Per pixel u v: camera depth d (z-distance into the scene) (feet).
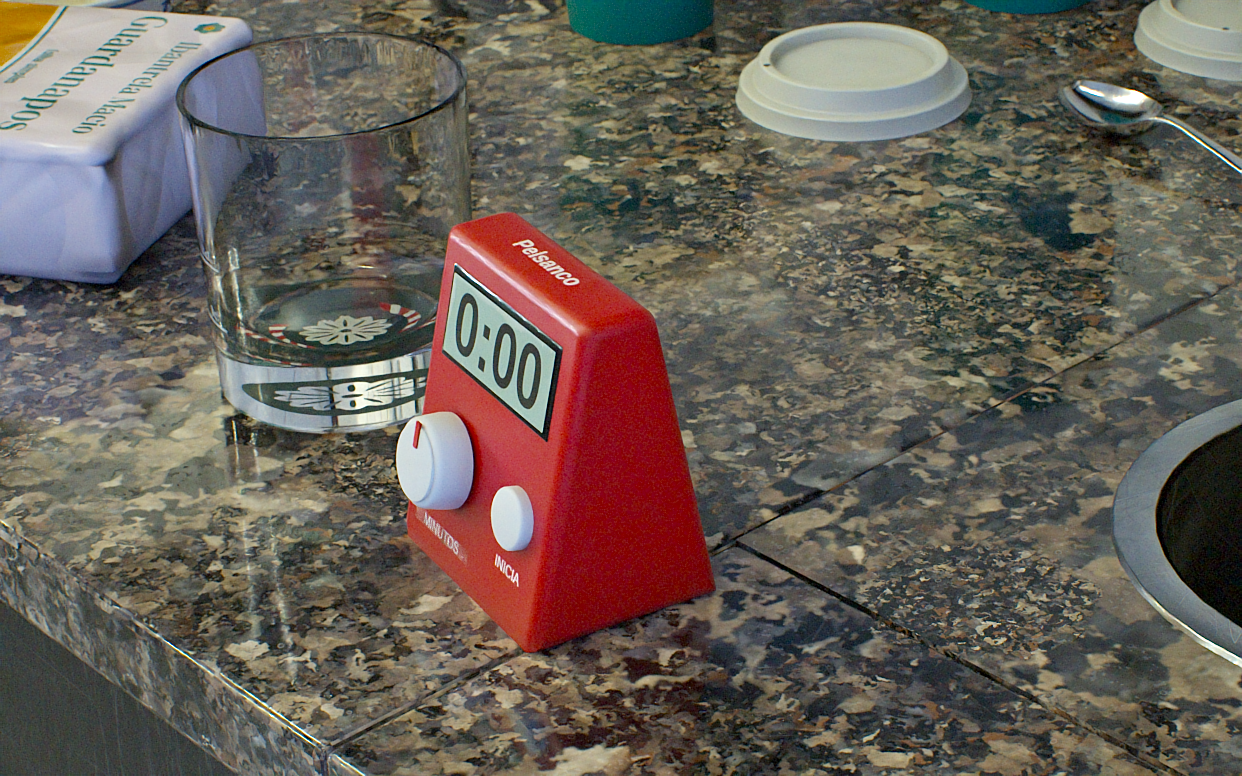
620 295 2.176
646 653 2.229
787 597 2.295
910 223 2.943
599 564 2.222
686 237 2.934
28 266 2.874
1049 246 2.878
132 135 2.858
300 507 2.459
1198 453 2.486
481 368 2.266
